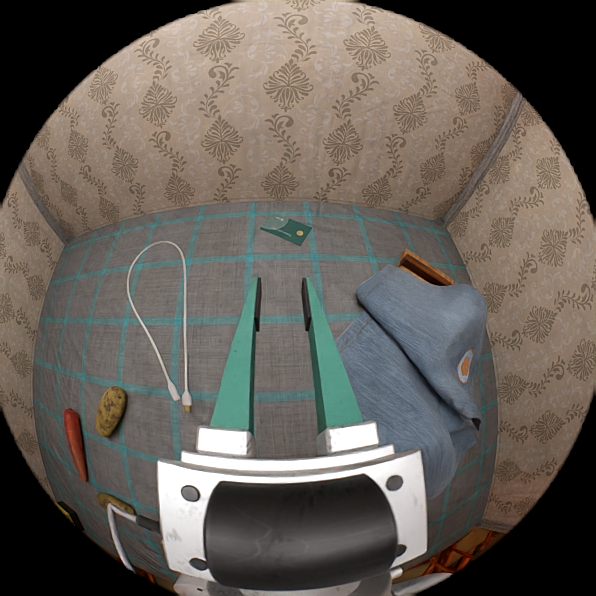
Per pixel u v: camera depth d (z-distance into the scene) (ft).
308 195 1.381
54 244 0.957
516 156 0.517
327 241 1.288
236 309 1.058
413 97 0.598
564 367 0.373
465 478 0.712
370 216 1.441
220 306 1.056
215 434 0.222
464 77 0.288
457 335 0.798
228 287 1.102
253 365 0.344
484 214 1.061
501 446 0.739
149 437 0.738
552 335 0.522
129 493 0.545
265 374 0.947
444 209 1.421
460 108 0.535
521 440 0.565
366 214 1.444
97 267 1.070
